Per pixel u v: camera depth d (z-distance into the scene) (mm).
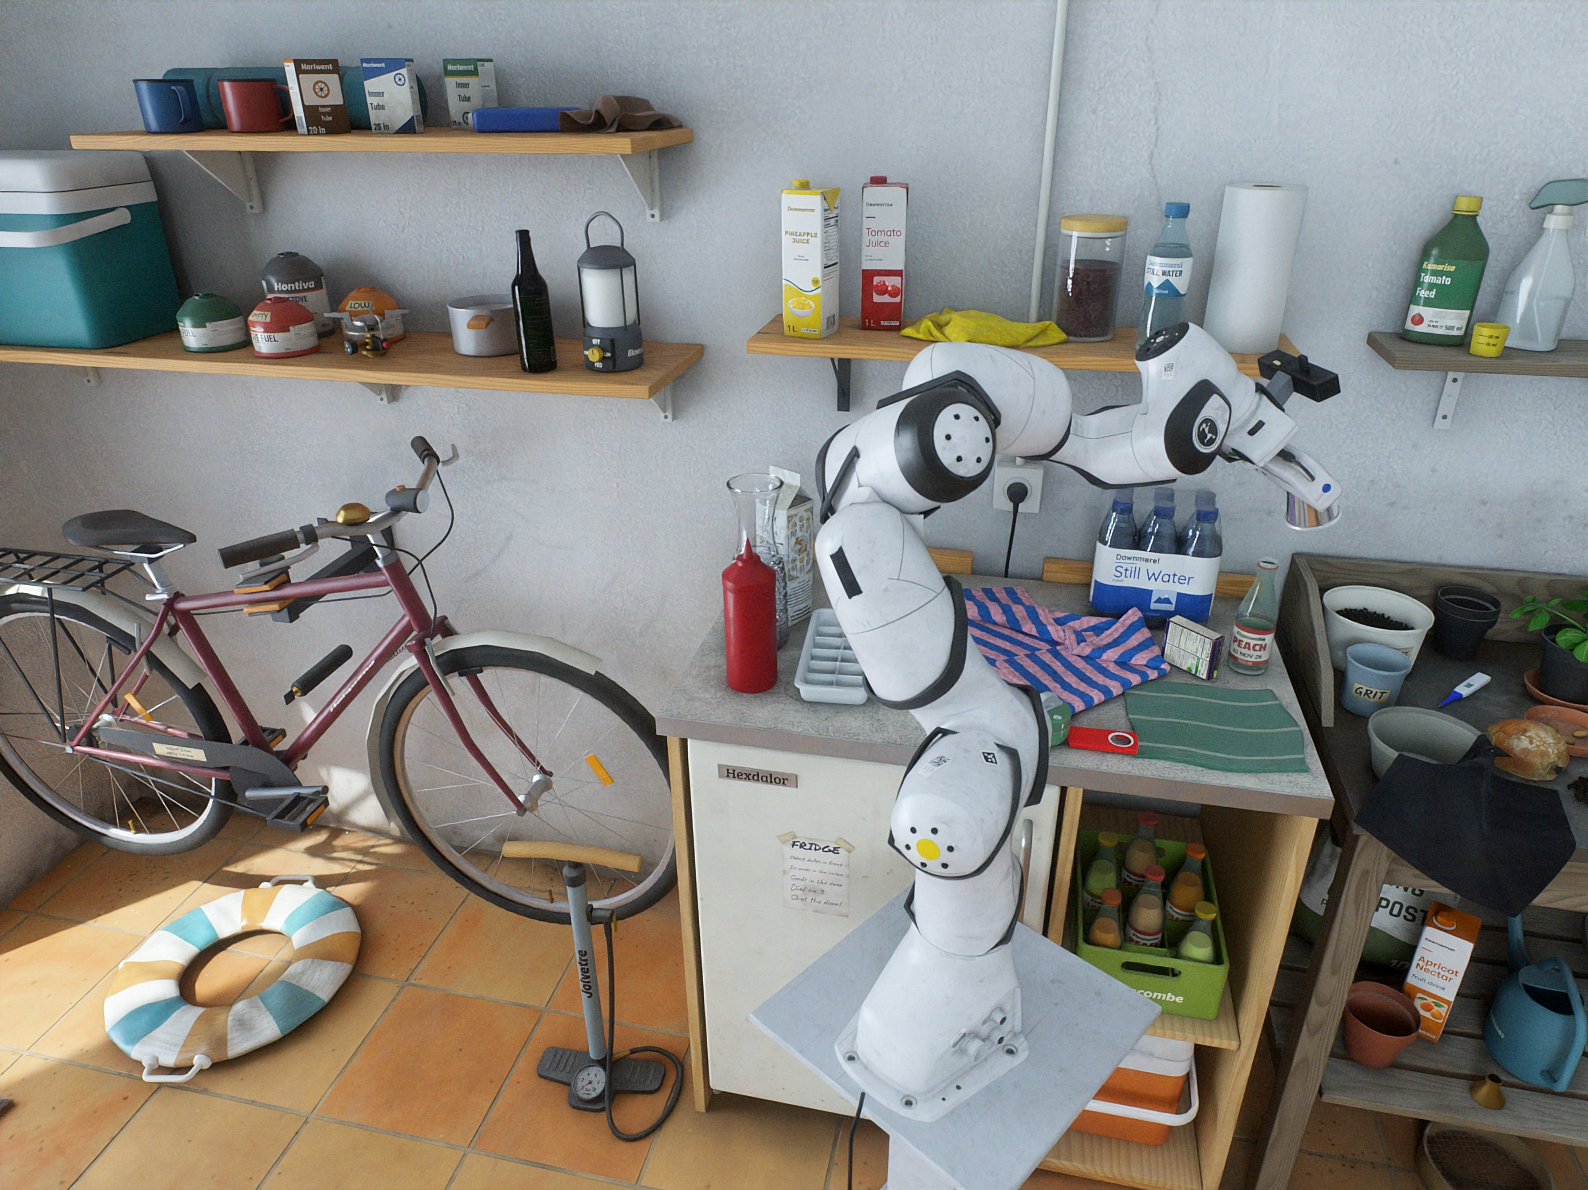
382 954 2307
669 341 1922
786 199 1592
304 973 2199
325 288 1956
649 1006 2174
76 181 1791
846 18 1626
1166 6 1527
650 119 1645
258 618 2445
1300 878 1439
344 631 2403
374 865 2567
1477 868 1352
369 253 1976
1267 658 1608
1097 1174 1803
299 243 2000
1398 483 1748
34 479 2409
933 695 987
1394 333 1629
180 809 2768
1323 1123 1922
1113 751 1432
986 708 1033
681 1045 2086
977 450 947
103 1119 1947
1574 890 1391
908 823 962
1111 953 1624
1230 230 1513
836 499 1049
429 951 2316
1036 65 1596
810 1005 1212
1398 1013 1686
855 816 1556
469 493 2163
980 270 1746
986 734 1025
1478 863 1348
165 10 1860
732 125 1731
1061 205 1674
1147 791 1397
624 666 2270
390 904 2446
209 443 2256
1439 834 1348
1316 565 1800
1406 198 1564
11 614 2109
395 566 1851
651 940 2339
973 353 1043
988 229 1714
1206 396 1185
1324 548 1824
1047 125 1613
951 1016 1091
